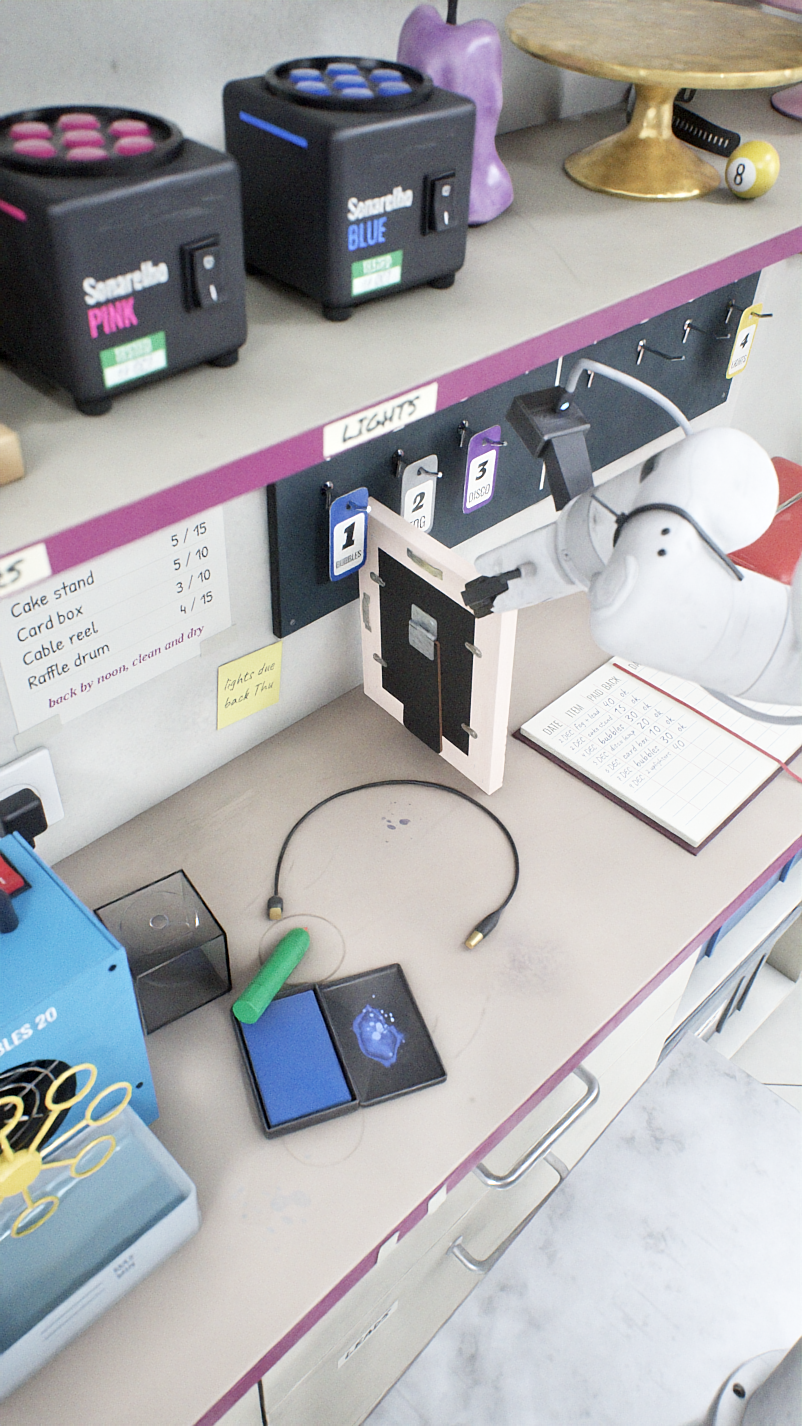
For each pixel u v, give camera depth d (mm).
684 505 641
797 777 1114
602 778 1086
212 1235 765
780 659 653
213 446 525
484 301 664
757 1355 739
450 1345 743
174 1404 691
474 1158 824
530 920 972
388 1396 719
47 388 558
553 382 1128
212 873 993
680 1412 721
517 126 921
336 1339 895
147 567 884
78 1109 733
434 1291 1058
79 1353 709
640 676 1202
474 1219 1021
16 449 485
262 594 1000
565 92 940
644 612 623
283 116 582
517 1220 1162
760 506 657
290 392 568
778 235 770
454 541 1151
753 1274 786
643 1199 820
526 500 1209
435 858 1018
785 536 1291
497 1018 899
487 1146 833
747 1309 769
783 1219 815
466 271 696
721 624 634
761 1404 672
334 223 589
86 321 503
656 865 1025
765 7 1075
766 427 1651
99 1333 718
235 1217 775
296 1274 749
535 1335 750
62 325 503
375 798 1070
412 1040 878
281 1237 766
